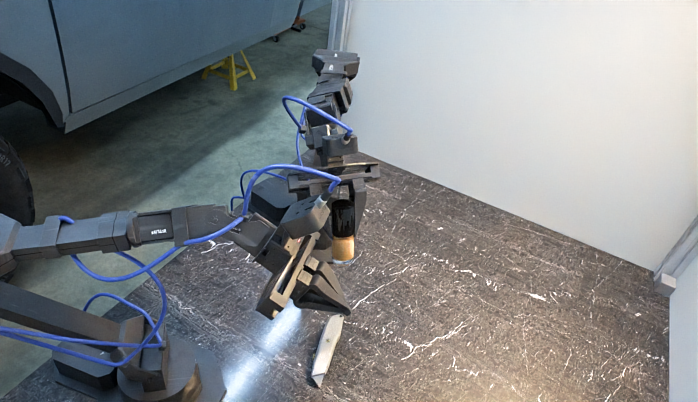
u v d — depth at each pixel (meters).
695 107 1.032
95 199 2.217
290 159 2.661
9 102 2.062
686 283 1.142
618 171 1.181
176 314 0.979
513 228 1.334
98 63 1.677
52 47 1.494
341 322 0.993
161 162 2.492
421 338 1.013
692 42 0.975
